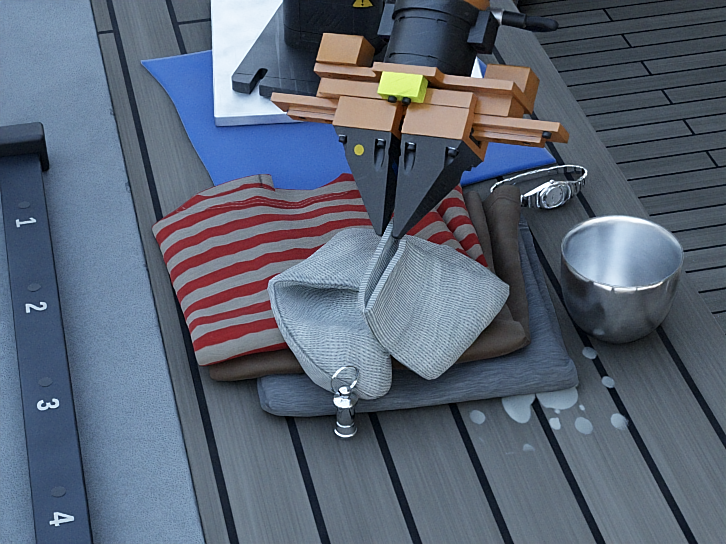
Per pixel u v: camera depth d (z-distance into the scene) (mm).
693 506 983
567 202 1232
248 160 1277
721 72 3038
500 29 1439
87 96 1358
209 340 1062
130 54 1411
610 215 1108
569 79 3025
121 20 1458
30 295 1117
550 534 966
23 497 994
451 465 1012
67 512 956
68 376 1051
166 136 1309
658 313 1071
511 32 1435
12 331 1118
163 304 1140
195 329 1079
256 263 1132
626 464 1011
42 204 1201
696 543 959
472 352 1056
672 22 3188
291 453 1021
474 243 1130
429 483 1000
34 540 966
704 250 2608
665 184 2754
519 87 1032
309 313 1055
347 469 1010
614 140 2862
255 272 1124
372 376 1020
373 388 1021
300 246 1146
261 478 1004
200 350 1060
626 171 2786
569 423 1041
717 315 2479
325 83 1062
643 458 1015
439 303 1044
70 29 1446
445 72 1032
